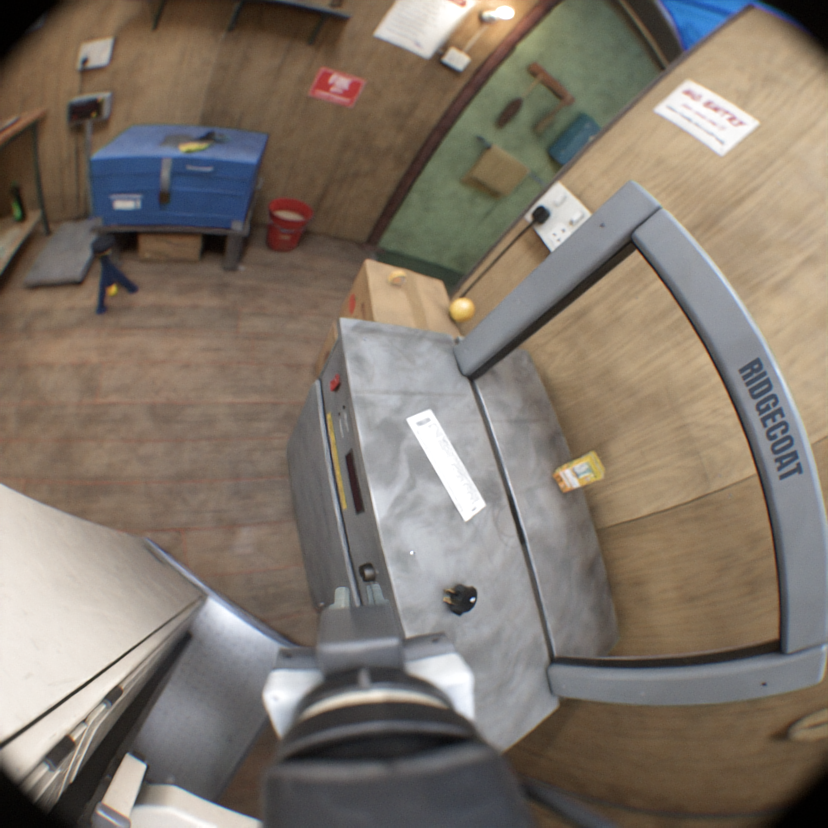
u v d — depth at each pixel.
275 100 0.884
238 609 0.683
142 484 0.773
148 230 0.891
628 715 0.471
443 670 0.094
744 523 0.377
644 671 0.279
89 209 0.817
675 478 0.530
